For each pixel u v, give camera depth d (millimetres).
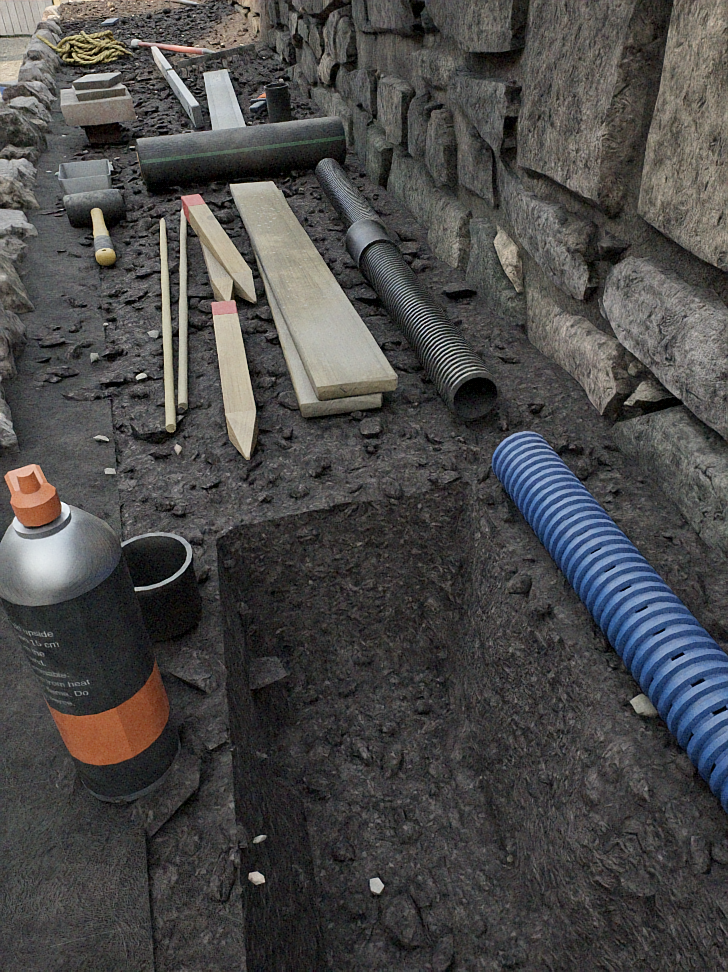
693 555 649
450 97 1204
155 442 868
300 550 765
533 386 905
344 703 793
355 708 783
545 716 604
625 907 500
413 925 592
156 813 480
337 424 874
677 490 697
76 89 2186
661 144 701
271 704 749
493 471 735
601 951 523
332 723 758
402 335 1068
